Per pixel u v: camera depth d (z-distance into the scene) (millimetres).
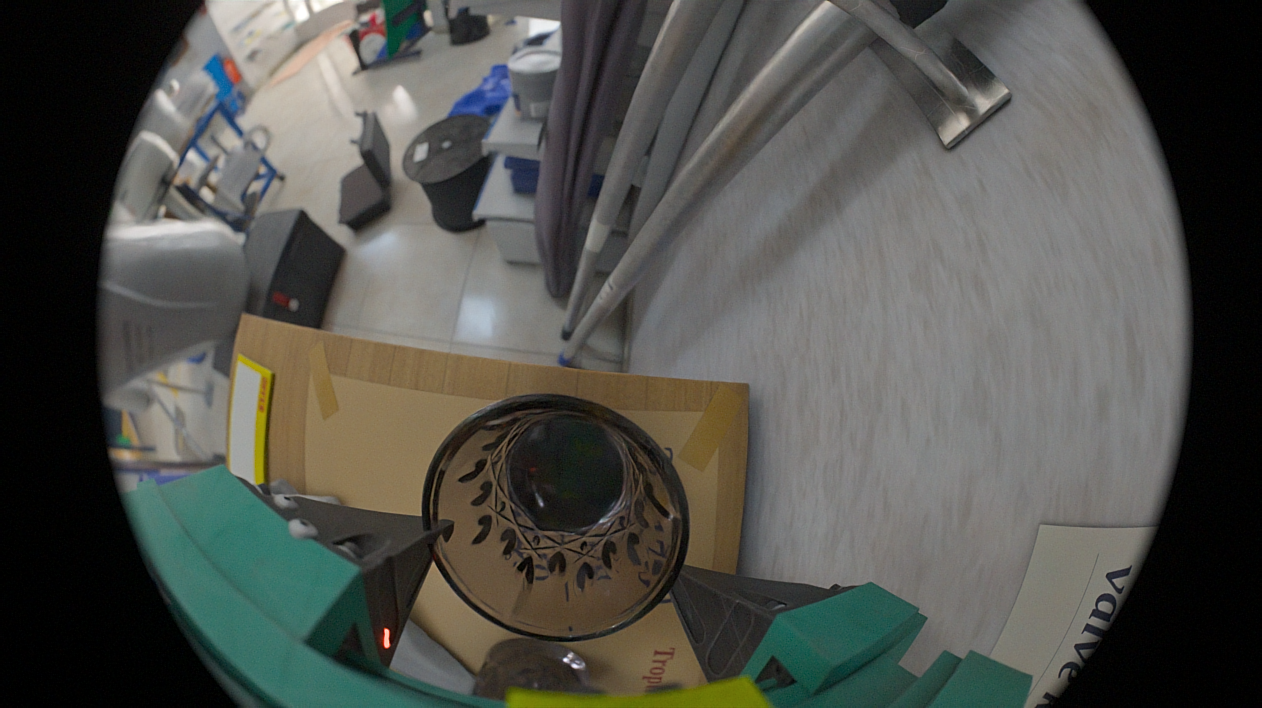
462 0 209
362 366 147
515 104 494
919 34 55
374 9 1235
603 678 123
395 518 59
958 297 72
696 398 188
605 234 378
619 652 132
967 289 67
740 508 175
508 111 532
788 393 176
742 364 241
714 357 300
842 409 129
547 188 459
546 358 949
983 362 60
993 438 51
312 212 849
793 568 131
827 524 119
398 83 1127
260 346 121
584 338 582
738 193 273
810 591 60
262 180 769
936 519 63
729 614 58
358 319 827
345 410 137
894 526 81
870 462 104
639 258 274
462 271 958
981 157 53
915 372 90
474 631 118
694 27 127
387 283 884
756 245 235
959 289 71
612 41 222
